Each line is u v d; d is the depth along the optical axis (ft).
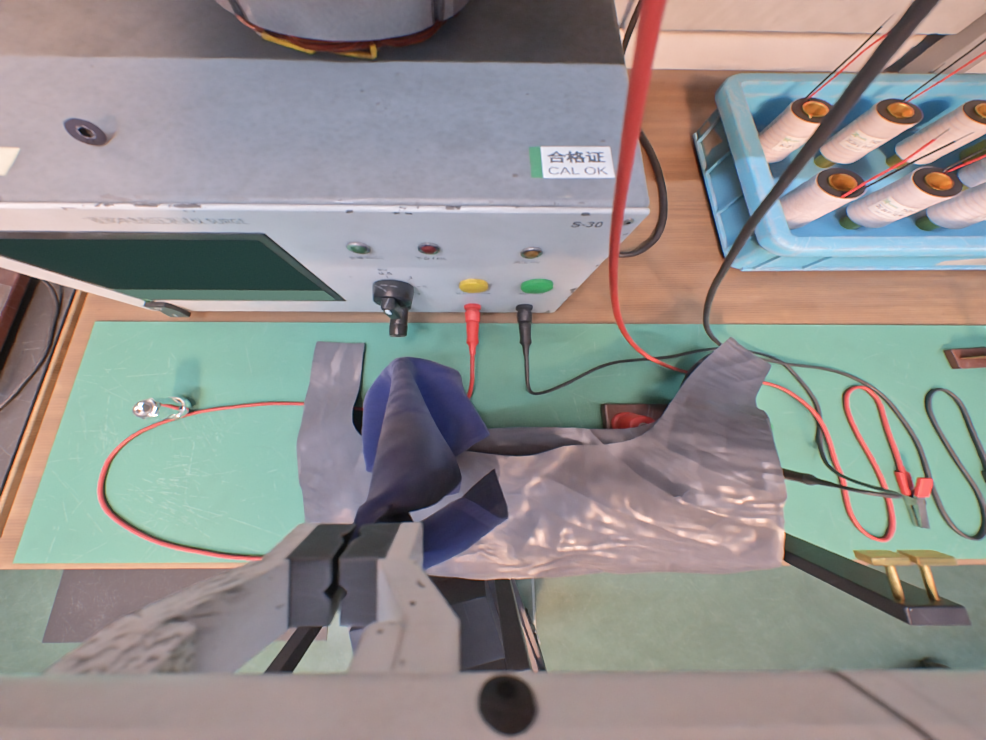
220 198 0.431
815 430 0.891
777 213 0.840
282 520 0.813
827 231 1.029
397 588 0.181
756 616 2.920
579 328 0.963
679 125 1.192
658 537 0.651
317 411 0.855
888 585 0.439
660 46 1.241
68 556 0.785
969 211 0.918
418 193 0.435
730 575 3.006
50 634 2.804
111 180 0.434
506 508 0.354
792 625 2.905
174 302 0.840
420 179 0.441
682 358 0.942
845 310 0.998
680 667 2.810
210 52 0.501
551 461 0.736
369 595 0.211
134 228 0.479
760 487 0.541
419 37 0.490
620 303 0.994
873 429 0.894
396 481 0.318
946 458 0.875
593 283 1.011
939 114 1.090
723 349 0.783
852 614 2.935
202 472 0.841
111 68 0.489
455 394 0.823
